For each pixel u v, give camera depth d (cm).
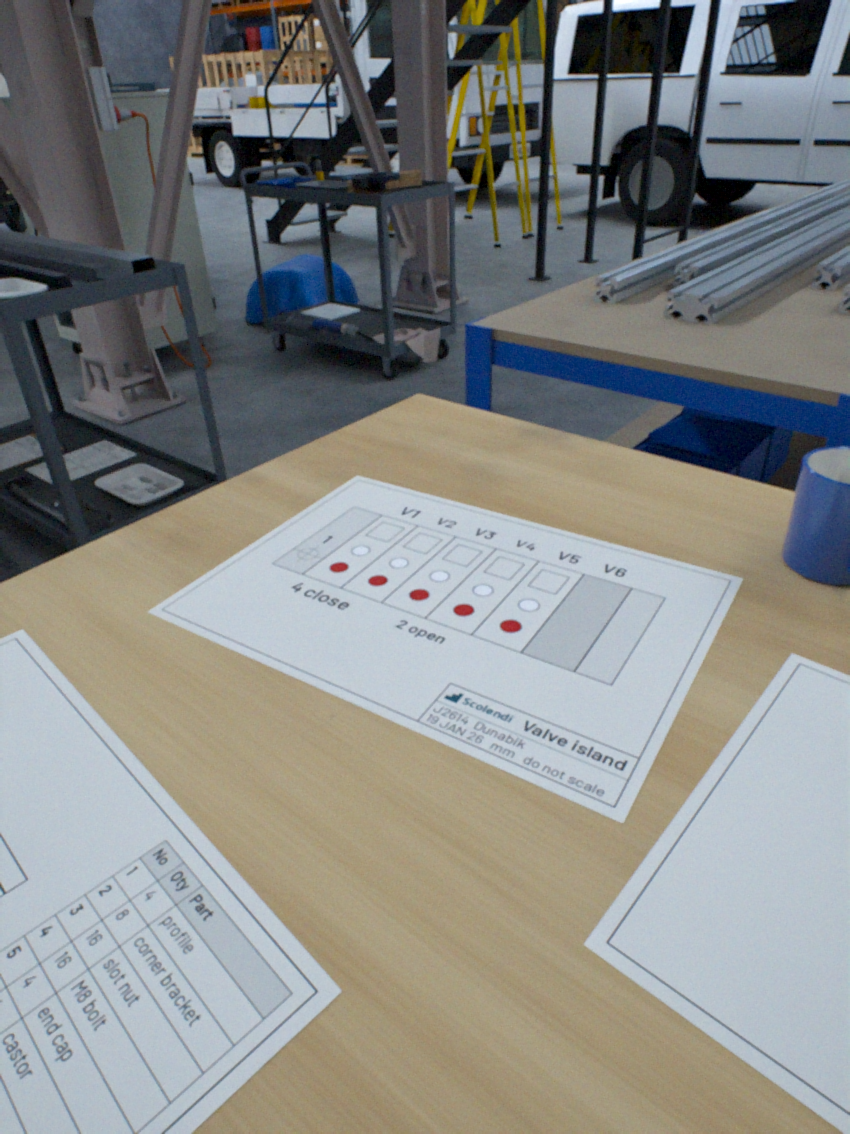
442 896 40.8
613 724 51.1
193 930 39.5
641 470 83.7
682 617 60.8
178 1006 36.2
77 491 238.5
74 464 255.7
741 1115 31.8
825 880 40.8
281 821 45.2
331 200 332.9
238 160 1048.6
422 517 76.1
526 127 859.4
